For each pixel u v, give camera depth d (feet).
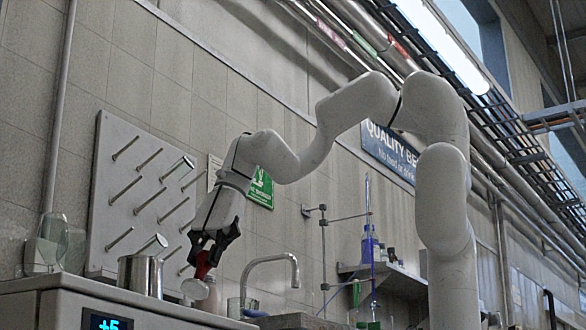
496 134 18.951
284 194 9.968
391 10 14.677
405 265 12.923
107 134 7.221
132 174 7.412
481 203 17.578
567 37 30.621
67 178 6.750
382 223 12.455
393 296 12.192
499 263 17.902
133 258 5.464
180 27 8.722
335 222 11.035
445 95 4.915
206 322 4.767
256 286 8.967
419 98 4.977
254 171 5.568
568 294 24.381
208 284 5.333
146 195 7.526
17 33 6.564
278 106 10.320
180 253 7.787
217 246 5.174
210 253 5.130
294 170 5.545
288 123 10.458
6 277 5.929
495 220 18.326
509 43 24.204
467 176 4.658
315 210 10.596
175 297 7.309
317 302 10.110
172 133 8.213
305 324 5.277
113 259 6.935
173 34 8.599
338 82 12.137
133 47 7.938
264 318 5.410
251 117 9.669
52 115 6.746
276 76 10.447
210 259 5.125
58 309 3.780
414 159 14.276
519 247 19.858
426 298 12.393
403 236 13.106
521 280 19.390
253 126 9.665
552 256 23.269
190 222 7.821
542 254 22.090
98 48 7.461
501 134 20.089
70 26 7.034
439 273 4.588
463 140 4.877
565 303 23.641
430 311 4.575
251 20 10.183
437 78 4.970
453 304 4.458
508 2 25.641
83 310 3.904
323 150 5.464
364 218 11.903
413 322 12.493
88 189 6.950
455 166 4.530
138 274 5.415
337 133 5.367
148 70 8.078
